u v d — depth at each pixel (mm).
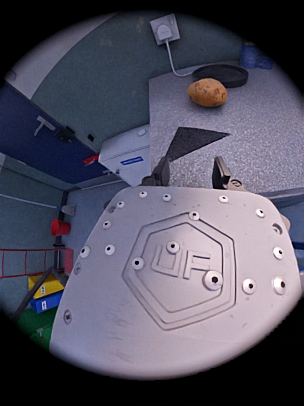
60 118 522
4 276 604
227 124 171
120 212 57
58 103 426
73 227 1560
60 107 452
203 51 232
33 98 349
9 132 489
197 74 239
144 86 407
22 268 919
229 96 187
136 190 67
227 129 168
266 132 134
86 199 1614
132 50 253
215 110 191
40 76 264
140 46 239
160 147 214
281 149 116
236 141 155
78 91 392
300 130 100
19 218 1049
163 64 306
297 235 503
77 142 750
